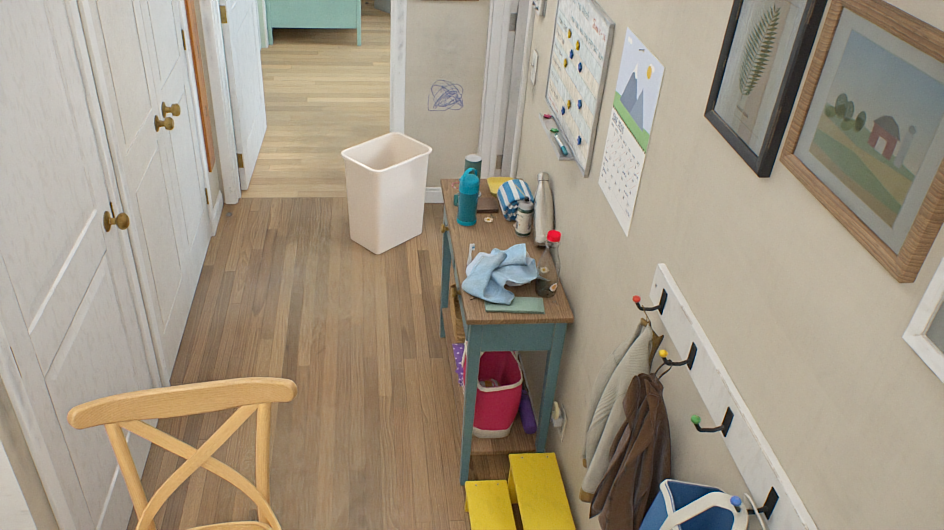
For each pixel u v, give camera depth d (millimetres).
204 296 3641
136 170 2732
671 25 1622
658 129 1700
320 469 2818
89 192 2277
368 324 3517
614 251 2009
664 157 1668
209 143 3959
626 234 1908
